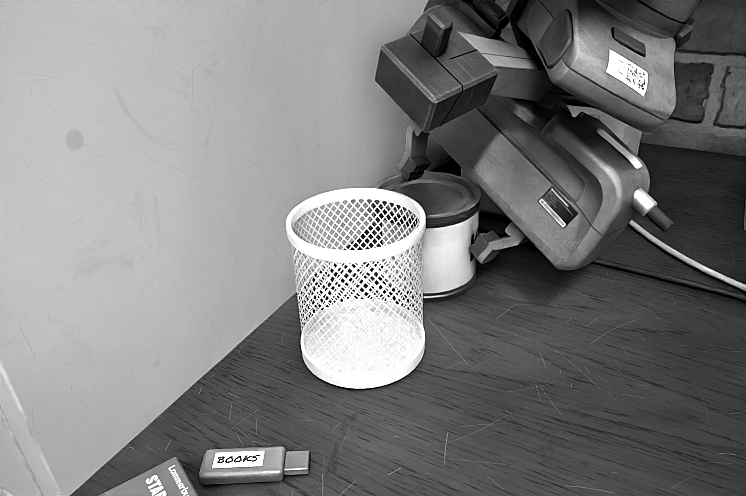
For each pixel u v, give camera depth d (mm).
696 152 670
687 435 330
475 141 403
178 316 416
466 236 430
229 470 311
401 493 305
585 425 339
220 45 395
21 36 282
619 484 305
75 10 302
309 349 378
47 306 324
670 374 371
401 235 394
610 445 326
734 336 400
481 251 429
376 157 625
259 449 322
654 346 394
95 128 327
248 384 378
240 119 428
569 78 290
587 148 345
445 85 277
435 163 774
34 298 317
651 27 315
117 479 320
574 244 369
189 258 413
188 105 382
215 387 377
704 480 305
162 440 341
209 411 359
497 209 545
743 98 639
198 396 371
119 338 373
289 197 502
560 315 426
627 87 290
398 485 310
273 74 450
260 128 450
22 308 312
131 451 336
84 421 363
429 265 430
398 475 315
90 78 318
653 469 312
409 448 330
